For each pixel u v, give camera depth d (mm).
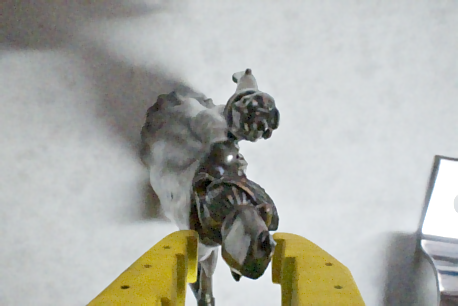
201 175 206
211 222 197
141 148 293
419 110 307
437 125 309
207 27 288
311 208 308
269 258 180
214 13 287
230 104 211
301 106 299
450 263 305
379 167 309
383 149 308
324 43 296
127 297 178
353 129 304
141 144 293
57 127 287
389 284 320
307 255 197
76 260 298
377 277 318
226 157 214
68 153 289
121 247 299
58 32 280
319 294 181
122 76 287
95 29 282
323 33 295
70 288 299
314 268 191
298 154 303
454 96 308
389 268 318
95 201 294
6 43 278
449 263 305
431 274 322
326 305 177
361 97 302
